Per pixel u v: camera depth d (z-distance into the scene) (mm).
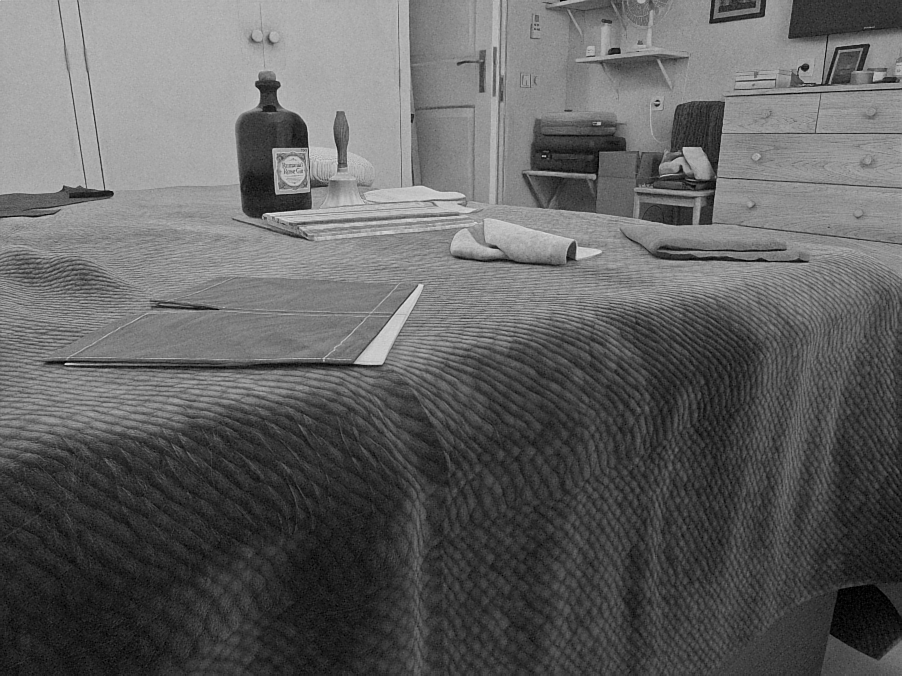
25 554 251
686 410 504
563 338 447
